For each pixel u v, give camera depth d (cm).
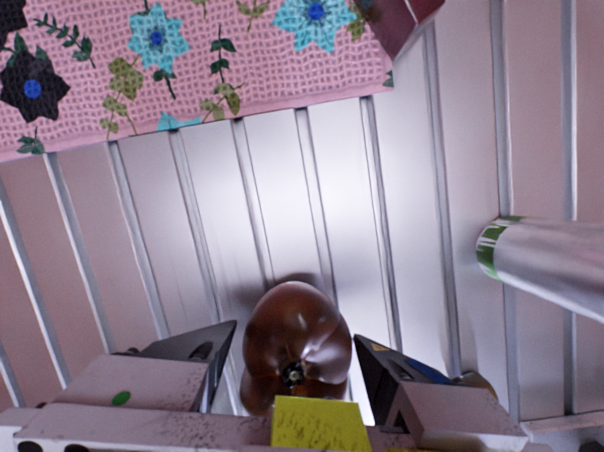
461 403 9.8
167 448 6.7
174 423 7.3
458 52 17.2
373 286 19.8
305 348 14.0
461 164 18.3
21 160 18.4
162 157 18.4
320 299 15.3
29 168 18.5
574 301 12.3
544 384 21.1
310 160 19.5
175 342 11.5
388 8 14.2
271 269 20.9
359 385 21.2
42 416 6.9
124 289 20.0
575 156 18.2
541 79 17.4
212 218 19.0
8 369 21.6
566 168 18.9
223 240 19.3
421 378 11.2
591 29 16.9
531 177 18.4
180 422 7.4
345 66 17.1
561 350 20.6
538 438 20.6
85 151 18.3
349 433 6.9
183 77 17.2
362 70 17.1
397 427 10.0
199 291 20.0
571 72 17.5
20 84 17.3
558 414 21.5
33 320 20.4
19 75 17.3
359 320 20.3
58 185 19.0
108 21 16.7
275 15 16.6
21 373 21.2
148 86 17.3
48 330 20.9
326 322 14.7
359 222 19.0
